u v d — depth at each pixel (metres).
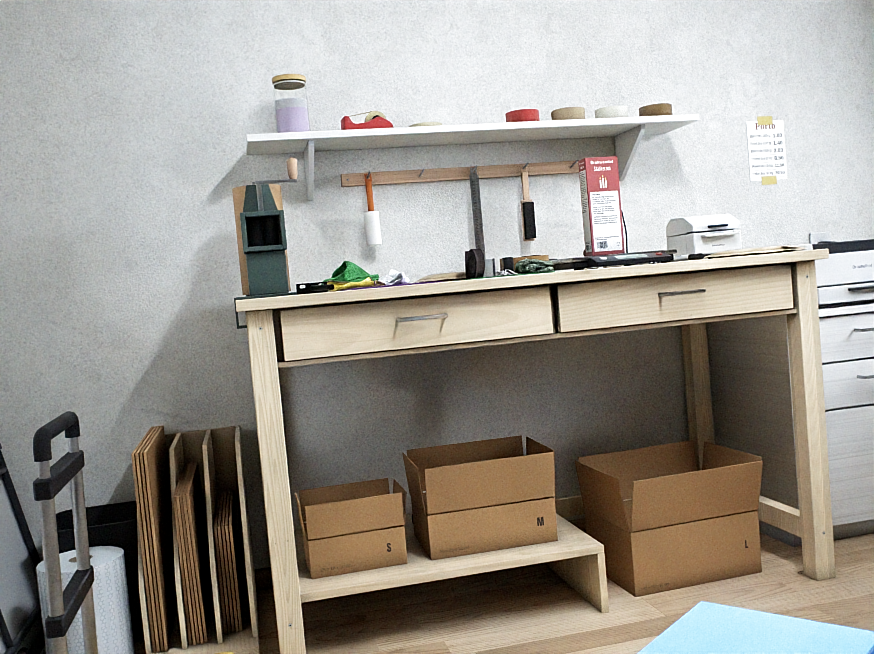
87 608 1.701
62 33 2.493
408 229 2.740
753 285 2.260
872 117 3.114
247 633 2.190
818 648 1.012
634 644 2.042
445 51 2.751
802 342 2.298
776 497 2.667
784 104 3.032
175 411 2.595
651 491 2.304
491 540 2.269
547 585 2.483
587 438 2.898
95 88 2.518
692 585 2.377
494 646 2.100
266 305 1.949
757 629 1.079
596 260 2.165
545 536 2.300
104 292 2.540
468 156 2.778
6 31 2.459
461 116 2.769
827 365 2.570
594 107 2.871
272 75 2.631
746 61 2.993
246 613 2.332
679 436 2.975
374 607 2.430
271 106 2.633
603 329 2.179
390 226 2.727
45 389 2.510
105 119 2.527
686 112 2.947
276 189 2.398
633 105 2.902
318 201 2.674
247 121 2.618
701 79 2.956
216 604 2.138
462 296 2.083
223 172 2.607
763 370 2.670
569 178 2.858
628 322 2.183
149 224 2.563
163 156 2.566
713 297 2.235
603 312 2.167
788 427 2.573
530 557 2.195
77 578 1.645
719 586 2.358
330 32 2.667
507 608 2.336
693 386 2.884
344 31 2.677
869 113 3.111
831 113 3.075
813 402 2.311
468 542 2.256
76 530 1.694
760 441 2.723
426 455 2.487
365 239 2.710
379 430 2.737
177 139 2.574
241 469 2.292
